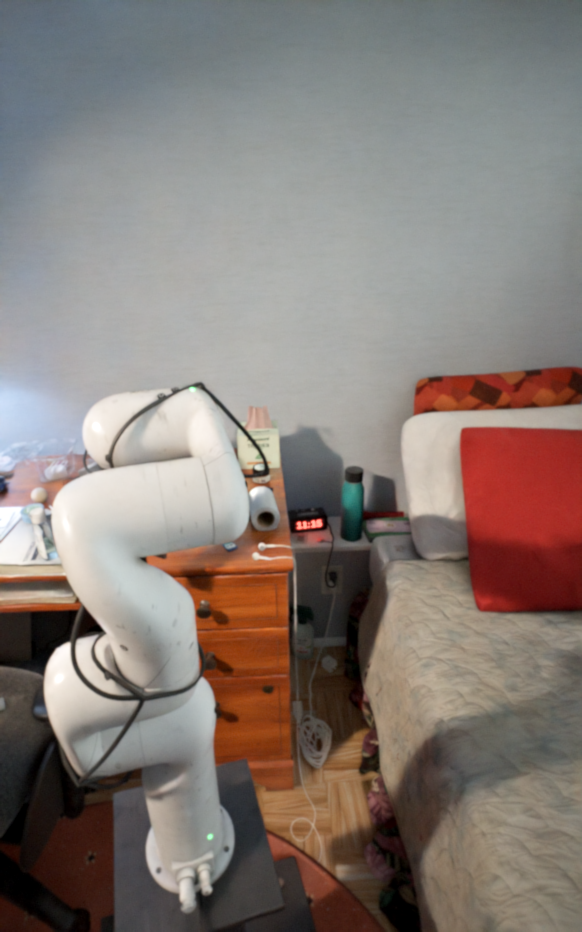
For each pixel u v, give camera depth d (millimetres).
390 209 1433
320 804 1373
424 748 1044
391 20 1254
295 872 1213
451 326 1578
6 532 1216
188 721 595
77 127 1333
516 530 1285
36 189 1391
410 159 1382
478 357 1622
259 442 1458
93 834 1318
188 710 598
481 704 1030
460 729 991
